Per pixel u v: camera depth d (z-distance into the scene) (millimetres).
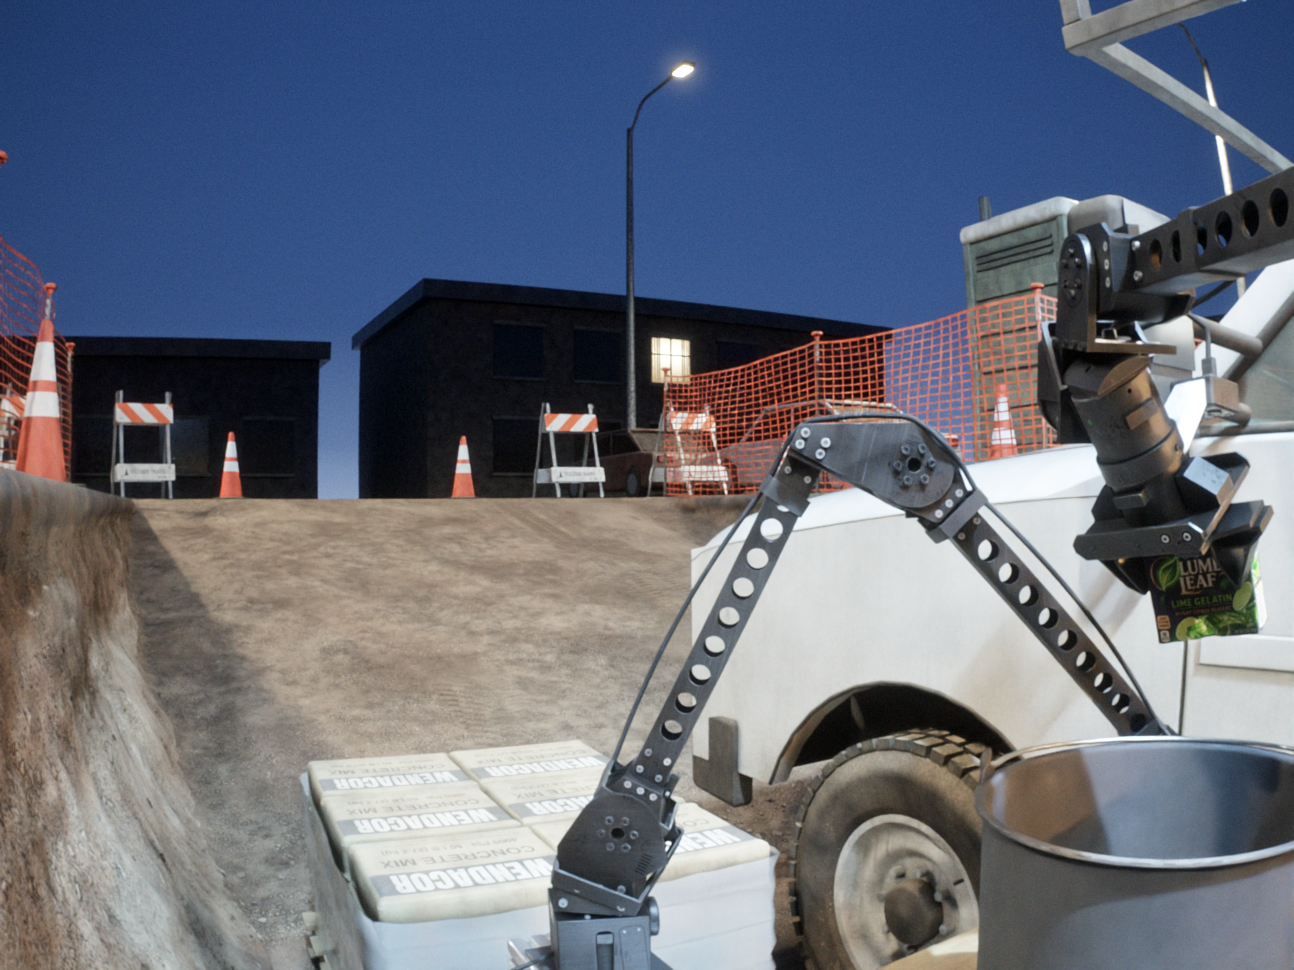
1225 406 605
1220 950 447
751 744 2313
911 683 1838
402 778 2278
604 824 787
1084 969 489
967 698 1707
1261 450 1182
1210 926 449
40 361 3305
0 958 622
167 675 4249
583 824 789
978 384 7665
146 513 7046
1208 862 445
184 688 4144
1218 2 1223
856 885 2015
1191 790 687
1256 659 1172
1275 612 1154
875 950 1941
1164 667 1331
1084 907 494
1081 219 1115
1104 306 531
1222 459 572
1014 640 1613
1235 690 1206
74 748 1512
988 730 1894
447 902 1537
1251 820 635
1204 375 607
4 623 1204
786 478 800
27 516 1440
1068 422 615
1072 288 565
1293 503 1133
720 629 803
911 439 765
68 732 1484
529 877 1651
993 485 1713
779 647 2222
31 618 1383
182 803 2851
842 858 2019
